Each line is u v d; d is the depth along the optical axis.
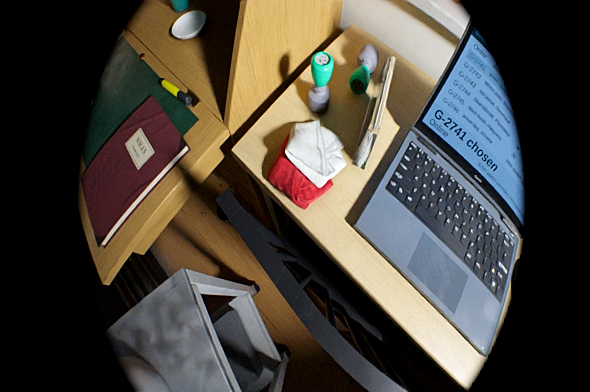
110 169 0.371
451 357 0.286
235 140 0.462
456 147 0.349
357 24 0.550
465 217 0.341
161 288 0.352
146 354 0.314
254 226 0.215
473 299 0.298
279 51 0.425
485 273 0.309
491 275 0.309
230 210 0.220
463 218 0.342
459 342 0.292
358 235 0.349
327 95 0.408
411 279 0.310
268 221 0.957
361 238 0.347
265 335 0.773
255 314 0.797
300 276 0.606
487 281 0.305
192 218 1.131
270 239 0.442
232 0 0.579
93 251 0.336
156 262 1.047
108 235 0.338
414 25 0.446
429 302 0.314
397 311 0.311
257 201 0.768
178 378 0.306
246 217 0.218
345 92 0.448
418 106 0.441
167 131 0.397
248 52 0.359
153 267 1.038
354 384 0.888
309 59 0.537
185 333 0.330
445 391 0.857
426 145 0.384
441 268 0.315
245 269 1.049
